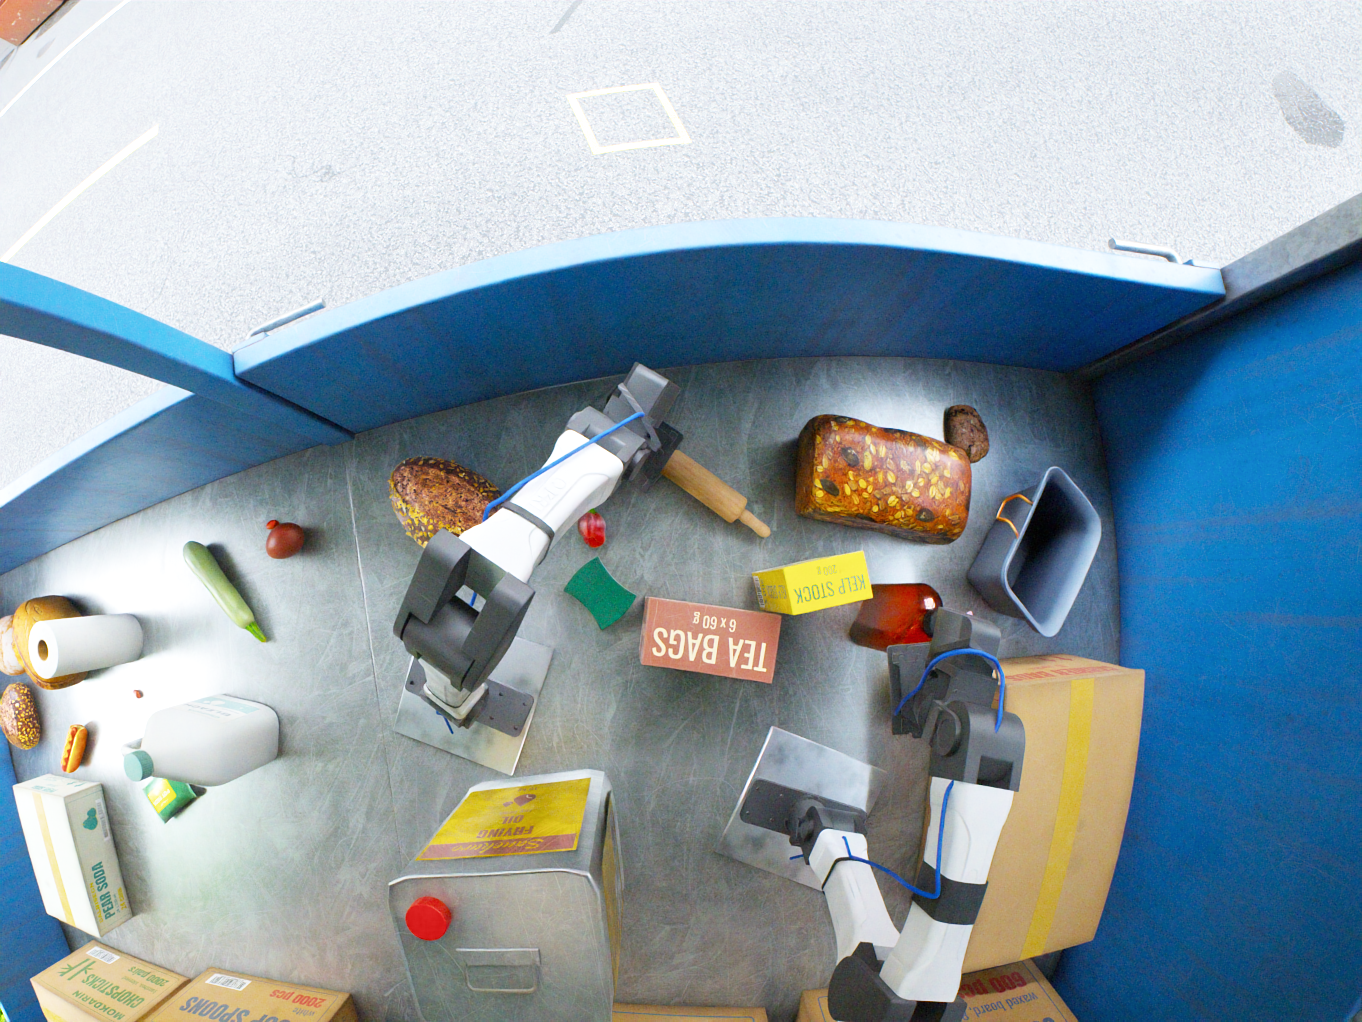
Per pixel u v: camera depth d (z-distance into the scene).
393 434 0.827
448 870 0.581
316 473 0.897
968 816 0.266
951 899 0.267
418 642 0.476
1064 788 0.337
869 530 0.563
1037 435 0.380
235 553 0.998
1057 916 0.344
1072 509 0.322
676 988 0.803
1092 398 0.295
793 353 0.537
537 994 0.552
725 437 0.627
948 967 0.261
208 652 1.070
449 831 0.698
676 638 0.613
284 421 0.727
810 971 0.696
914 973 0.277
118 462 0.765
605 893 0.551
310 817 1.044
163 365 0.493
